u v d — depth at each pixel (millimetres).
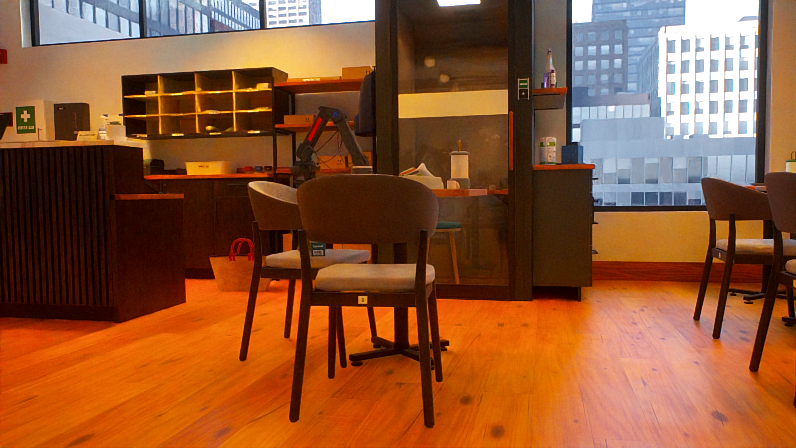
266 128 5708
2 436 1949
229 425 2015
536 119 5184
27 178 3725
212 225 5365
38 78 6230
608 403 2180
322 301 2073
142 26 6080
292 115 5295
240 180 5284
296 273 2724
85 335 3333
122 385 2452
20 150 3725
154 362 2781
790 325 3344
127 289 3701
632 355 2802
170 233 4125
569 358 2764
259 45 5691
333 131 5580
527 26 4088
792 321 3326
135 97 5675
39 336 3324
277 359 2805
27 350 3027
